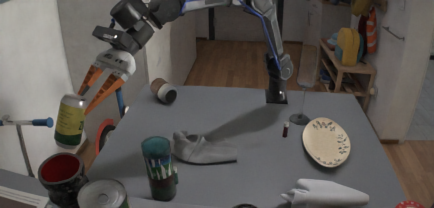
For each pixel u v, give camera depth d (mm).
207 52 3795
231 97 1067
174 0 645
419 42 1583
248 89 1121
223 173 724
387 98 1920
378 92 2092
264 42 4158
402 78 1739
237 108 999
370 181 663
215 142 831
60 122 563
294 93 1088
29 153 1422
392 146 1988
